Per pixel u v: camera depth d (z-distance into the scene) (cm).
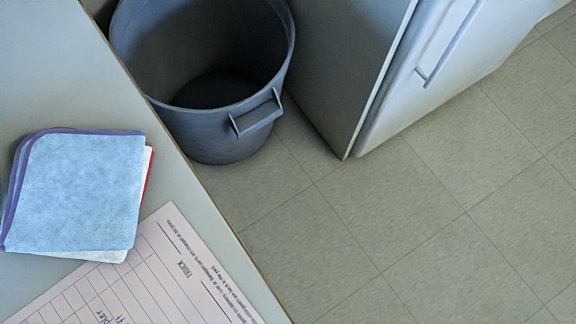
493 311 126.4
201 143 118.9
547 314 126.4
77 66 44.8
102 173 38.9
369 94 101.8
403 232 133.2
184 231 39.4
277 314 37.4
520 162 141.5
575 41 157.0
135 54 116.8
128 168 39.0
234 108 98.3
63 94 43.7
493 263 130.8
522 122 146.1
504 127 145.4
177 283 38.0
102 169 39.0
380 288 127.7
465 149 142.5
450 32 88.7
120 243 36.8
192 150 127.7
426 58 93.4
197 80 148.0
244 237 131.6
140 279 38.0
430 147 142.5
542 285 129.0
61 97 43.6
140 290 37.7
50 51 45.3
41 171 38.9
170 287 37.8
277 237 131.8
